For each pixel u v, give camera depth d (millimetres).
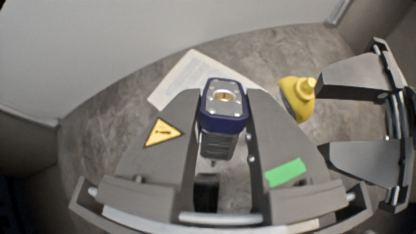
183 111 84
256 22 406
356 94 71
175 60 436
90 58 298
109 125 406
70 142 412
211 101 91
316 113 353
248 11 353
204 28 382
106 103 428
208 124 81
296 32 429
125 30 284
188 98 93
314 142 335
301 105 213
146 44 361
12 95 141
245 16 372
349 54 390
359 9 385
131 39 320
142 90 422
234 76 402
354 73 64
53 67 229
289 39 422
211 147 95
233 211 316
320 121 346
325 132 337
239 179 336
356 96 74
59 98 343
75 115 439
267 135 68
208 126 81
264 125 72
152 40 357
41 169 1227
